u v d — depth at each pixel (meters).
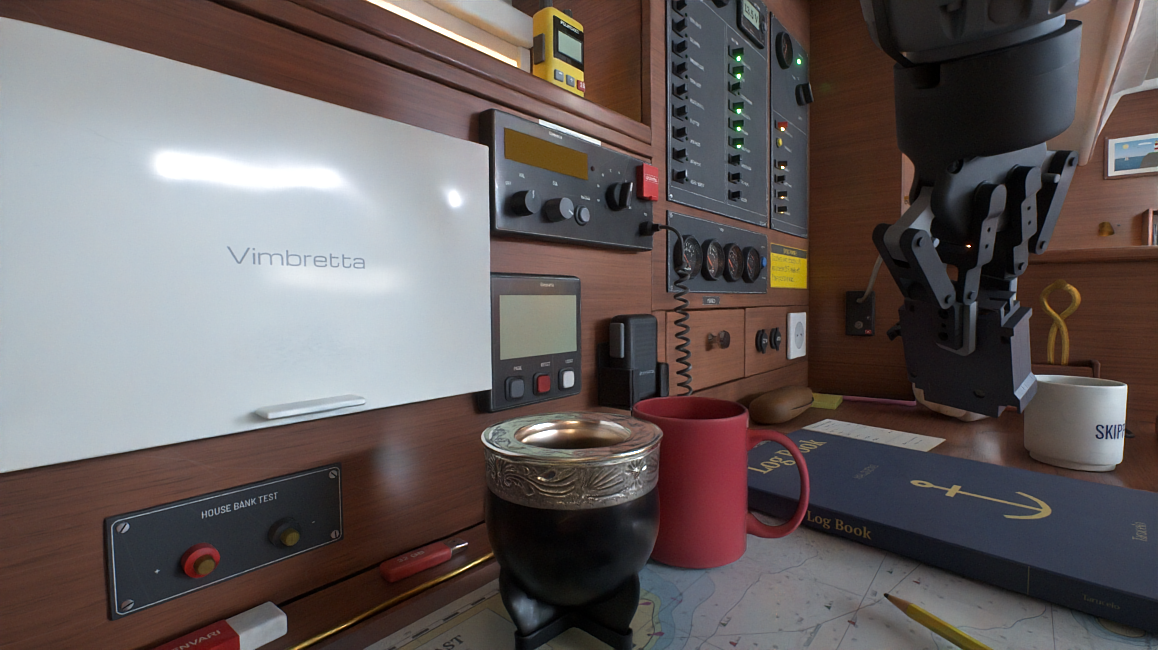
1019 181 0.265
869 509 0.374
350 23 0.318
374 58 0.333
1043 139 0.233
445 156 0.323
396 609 0.293
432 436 0.372
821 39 0.986
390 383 0.298
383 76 0.337
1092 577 0.278
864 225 0.950
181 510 0.258
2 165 0.181
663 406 0.397
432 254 0.317
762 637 0.265
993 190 0.255
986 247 0.272
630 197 0.487
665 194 0.604
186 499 0.260
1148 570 0.283
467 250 0.337
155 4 0.247
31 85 0.186
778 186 0.872
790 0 0.911
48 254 0.191
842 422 0.723
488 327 0.352
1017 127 0.230
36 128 0.188
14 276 0.184
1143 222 2.419
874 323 0.939
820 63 0.989
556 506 0.228
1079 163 2.543
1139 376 0.723
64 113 0.193
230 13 0.271
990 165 0.261
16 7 0.210
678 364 0.635
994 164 0.262
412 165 0.306
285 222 0.253
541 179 0.422
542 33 0.550
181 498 0.260
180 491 0.260
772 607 0.291
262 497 0.286
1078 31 0.218
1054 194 0.287
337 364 0.275
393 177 0.297
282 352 0.254
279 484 0.292
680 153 0.608
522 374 0.414
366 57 0.329
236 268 0.238
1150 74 2.325
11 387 0.184
